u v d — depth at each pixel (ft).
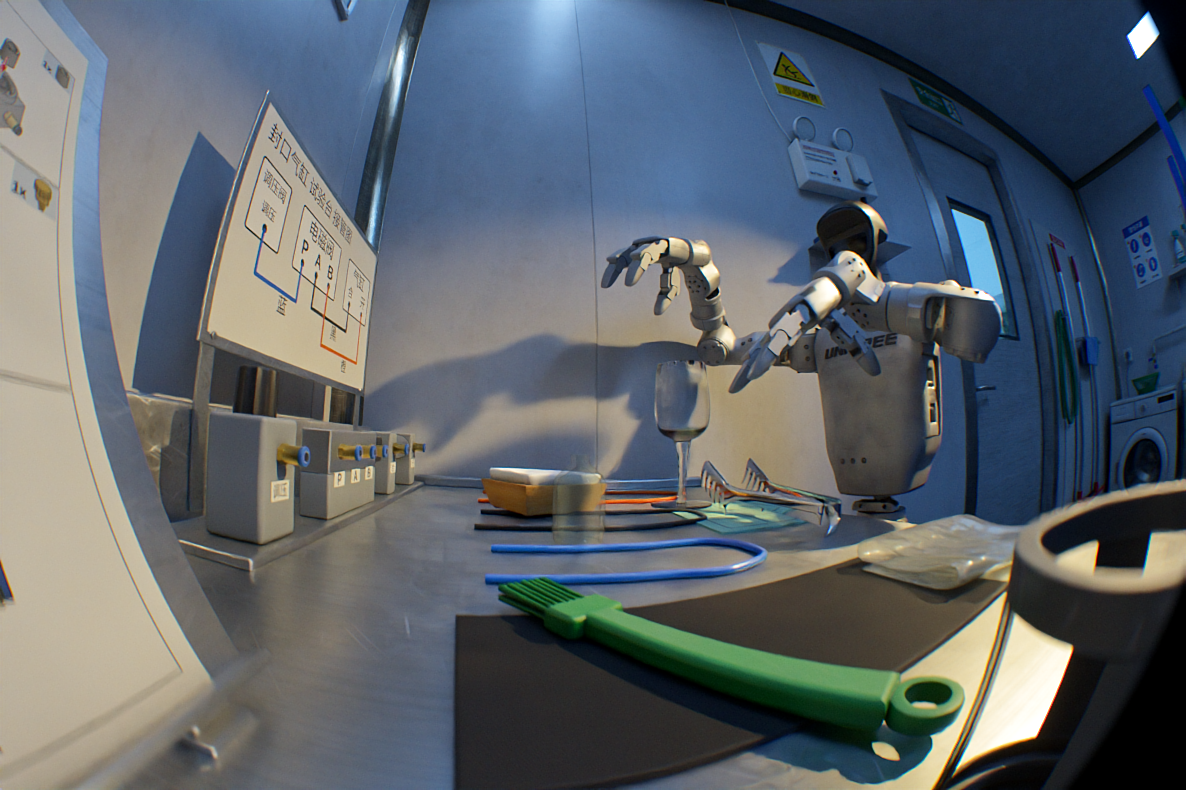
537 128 3.172
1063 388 2.546
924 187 3.155
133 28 0.713
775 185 3.092
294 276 1.525
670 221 2.998
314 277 1.703
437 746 0.282
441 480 2.475
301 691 0.336
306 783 0.197
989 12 1.977
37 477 0.201
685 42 3.456
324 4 1.848
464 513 1.612
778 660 0.321
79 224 0.374
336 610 0.582
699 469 2.621
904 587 0.459
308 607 0.573
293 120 1.828
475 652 0.473
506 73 3.311
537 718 0.325
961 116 3.553
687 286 2.496
